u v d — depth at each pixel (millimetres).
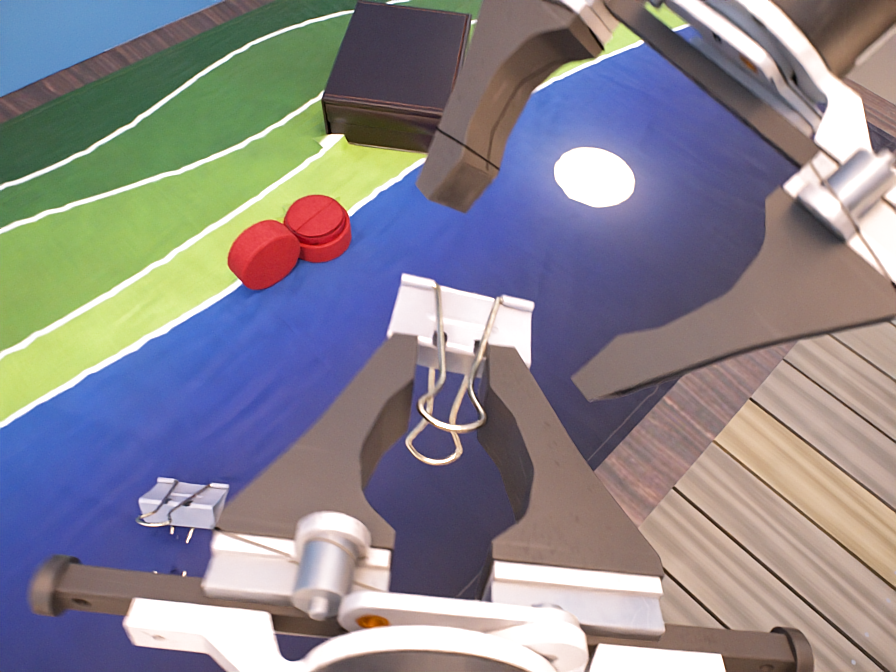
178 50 700
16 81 648
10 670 383
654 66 733
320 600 125
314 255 546
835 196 141
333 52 712
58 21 638
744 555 1169
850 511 1224
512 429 182
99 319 515
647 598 144
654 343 174
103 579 136
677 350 171
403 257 566
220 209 583
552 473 165
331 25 738
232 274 543
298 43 717
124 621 401
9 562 415
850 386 1372
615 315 546
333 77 605
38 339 502
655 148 659
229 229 571
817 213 152
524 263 570
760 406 1339
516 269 566
